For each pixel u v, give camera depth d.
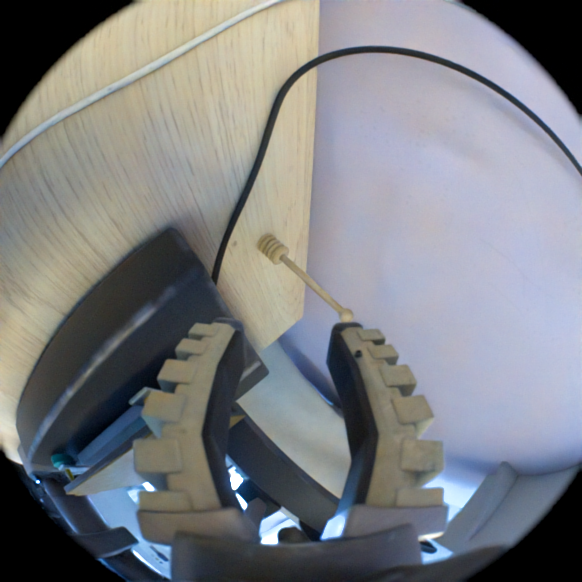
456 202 0.120
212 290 0.119
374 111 0.118
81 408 0.076
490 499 0.129
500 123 0.053
